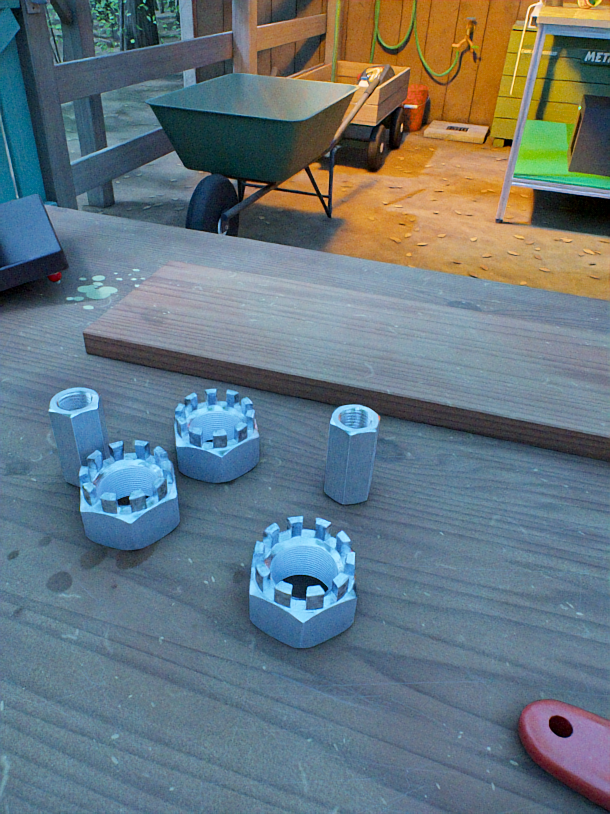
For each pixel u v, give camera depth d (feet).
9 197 6.438
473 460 1.244
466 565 1.025
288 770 0.755
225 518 1.086
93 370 1.445
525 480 1.202
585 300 1.871
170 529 1.048
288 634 0.874
